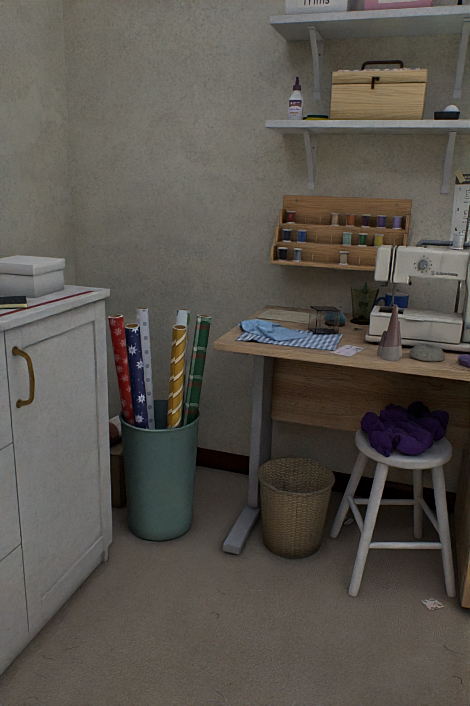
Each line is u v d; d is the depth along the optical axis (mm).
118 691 1414
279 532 1910
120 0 2148
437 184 1972
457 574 1886
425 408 1896
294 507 1856
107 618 1647
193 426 1940
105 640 1569
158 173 2274
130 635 1589
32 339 1362
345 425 2109
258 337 1748
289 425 2377
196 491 2339
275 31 2008
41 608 1530
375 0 1705
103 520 1802
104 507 1798
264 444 2144
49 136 2239
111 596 1735
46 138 2223
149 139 2250
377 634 1621
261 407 2043
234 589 1782
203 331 1927
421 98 1729
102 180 2357
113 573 1836
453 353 1665
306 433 2362
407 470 2267
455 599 1770
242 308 2310
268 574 1855
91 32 2213
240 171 2171
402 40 1895
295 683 1453
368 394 2052
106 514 1816
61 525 1590
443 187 1966
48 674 1456
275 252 2077
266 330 1773
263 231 2202
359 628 1641
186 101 2167
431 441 1705
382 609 1718
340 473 2354
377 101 1768
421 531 2061
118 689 1419
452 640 1609
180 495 1977
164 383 2512
